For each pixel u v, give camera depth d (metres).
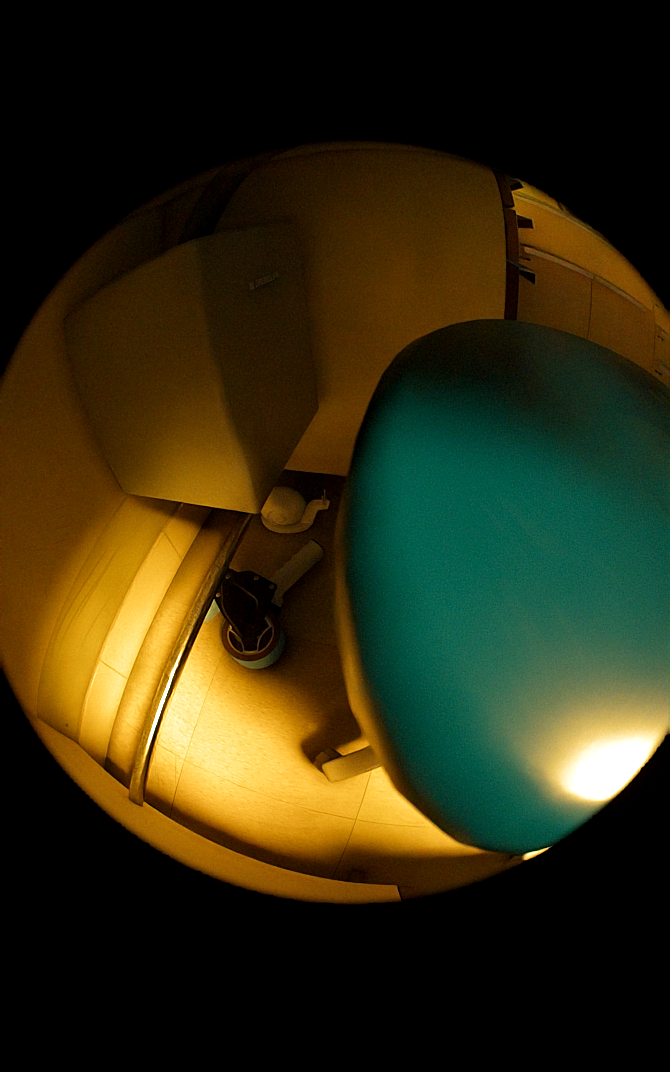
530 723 0.062
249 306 0.307
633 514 0.108
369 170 0.249
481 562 0.093
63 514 0.360
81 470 0.387
